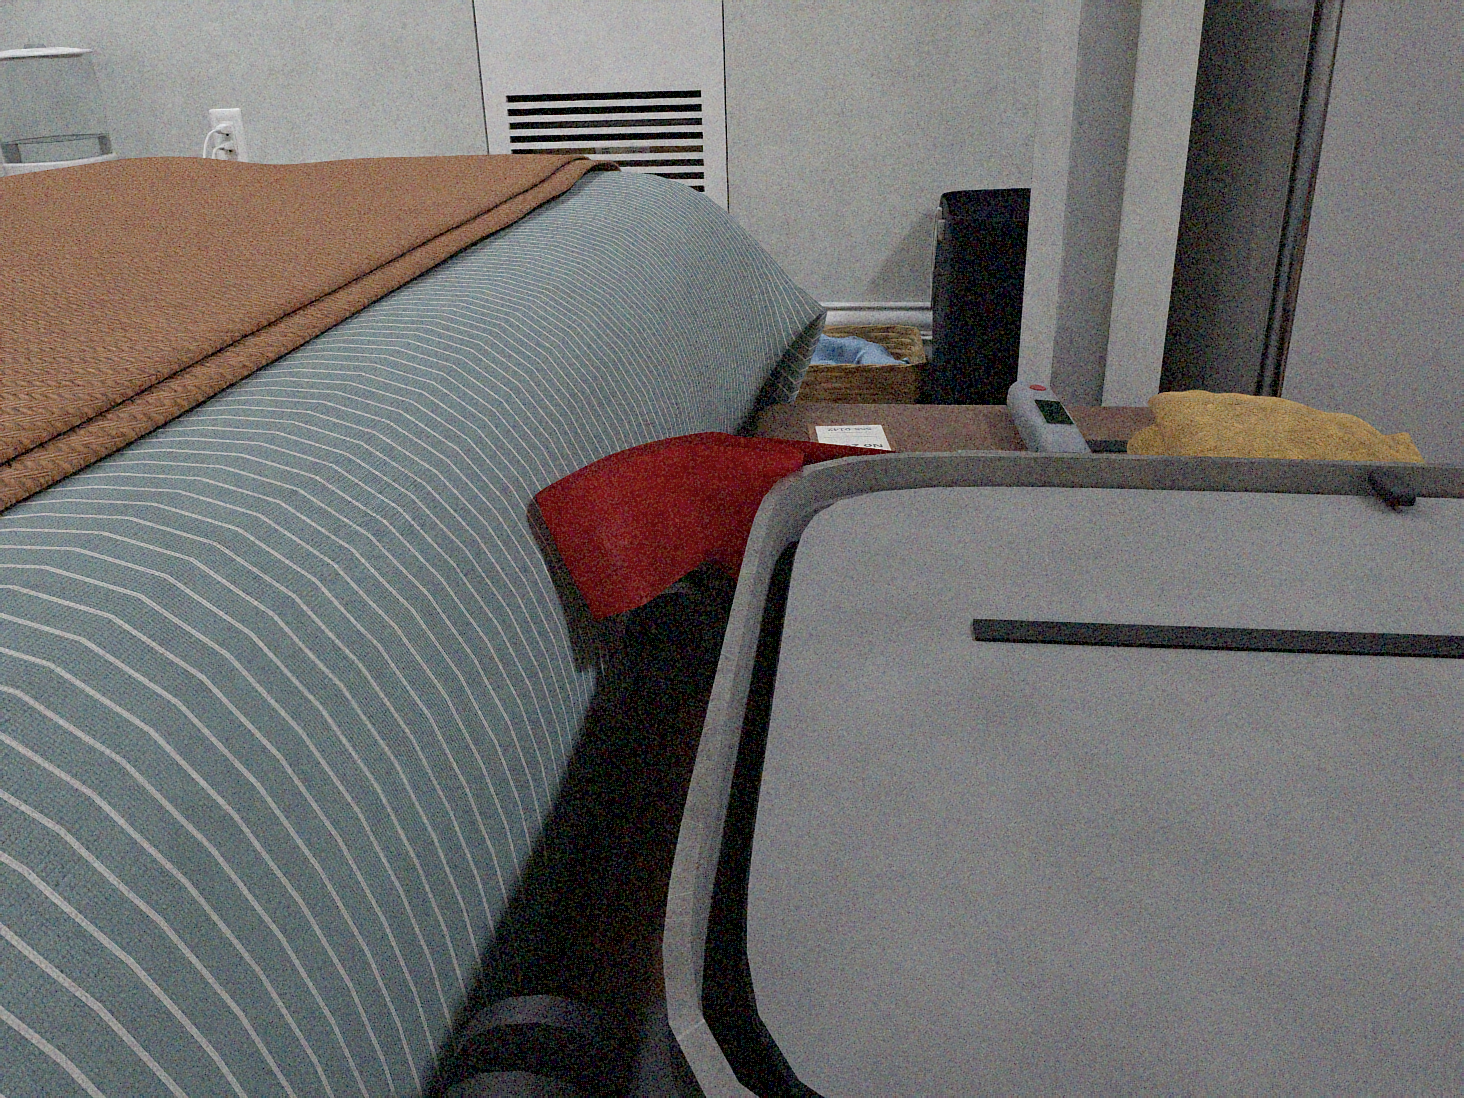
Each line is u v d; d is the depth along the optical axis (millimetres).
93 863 206
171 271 561
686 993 215
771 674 431
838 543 418
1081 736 305
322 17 2310
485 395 443
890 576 393
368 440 369
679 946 226
